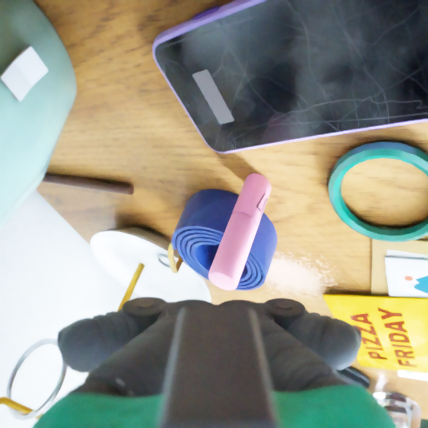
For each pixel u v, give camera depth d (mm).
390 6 146
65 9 196
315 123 204
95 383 91
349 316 374
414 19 147
